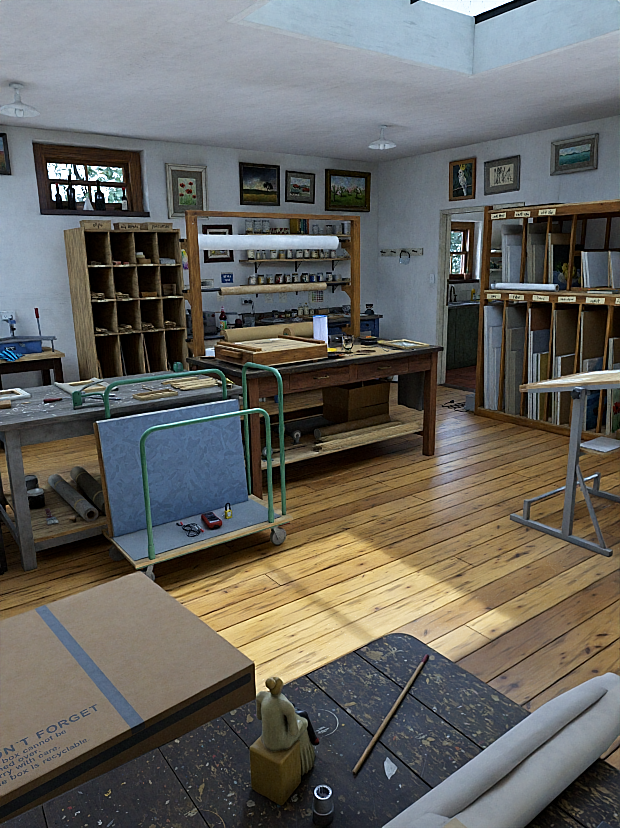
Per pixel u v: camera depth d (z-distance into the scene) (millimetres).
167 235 6108
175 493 3349
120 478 3166
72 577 3131
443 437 5448
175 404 3528
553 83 4413
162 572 3165
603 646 2503
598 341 5281
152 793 941
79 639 1587
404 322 7979
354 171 7634
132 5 2938
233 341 4751
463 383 7752
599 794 925
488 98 4794
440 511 3862
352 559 3265
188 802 925
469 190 6824
